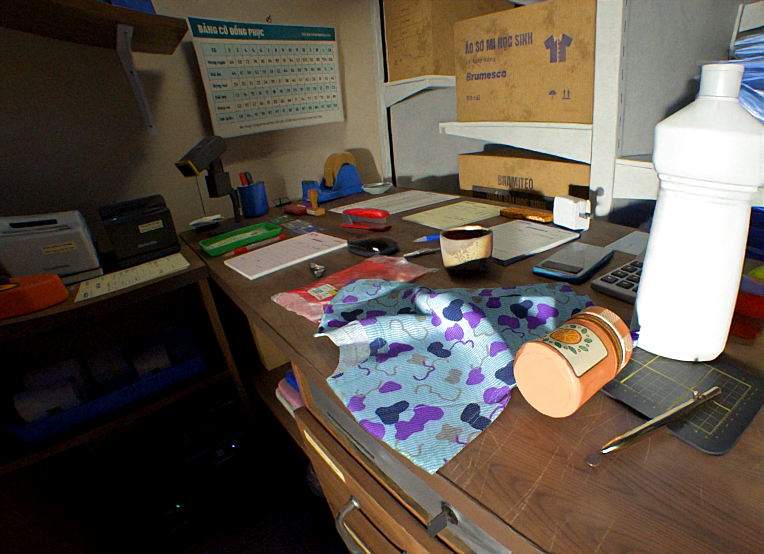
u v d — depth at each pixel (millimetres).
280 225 929
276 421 1104
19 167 747
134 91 804
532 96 950
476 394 338
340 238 761
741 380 337
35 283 545
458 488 259
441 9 1047
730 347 392
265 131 1061
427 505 382
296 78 1061
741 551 199
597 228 787
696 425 292
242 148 1068
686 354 358
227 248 759
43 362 868
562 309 455
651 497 242
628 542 215
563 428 305
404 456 301
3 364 760
